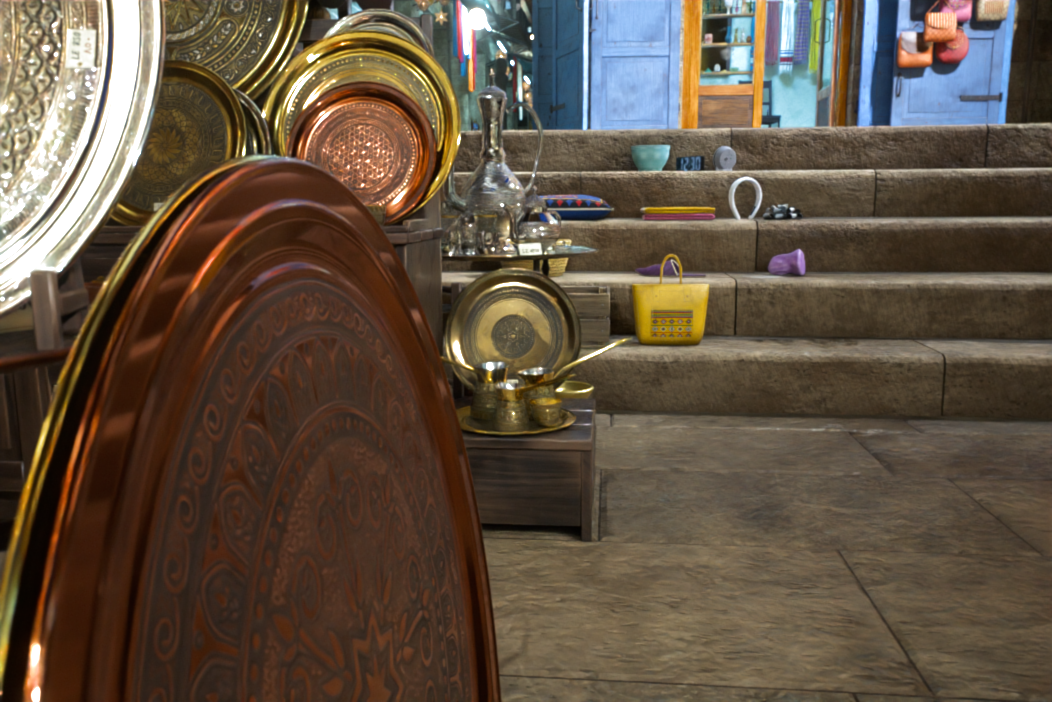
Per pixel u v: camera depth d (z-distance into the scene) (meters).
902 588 1.448
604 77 7.413
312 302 0.479
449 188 2.292
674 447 2.291
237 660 0.340
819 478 2.028
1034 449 2.262
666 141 3.733
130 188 1.719
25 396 1.679
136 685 0.275
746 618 1.345
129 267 0.298
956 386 2.575
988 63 6.910
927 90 6.981
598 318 2.687
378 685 0.495
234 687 0.335
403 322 0.644
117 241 1.619
